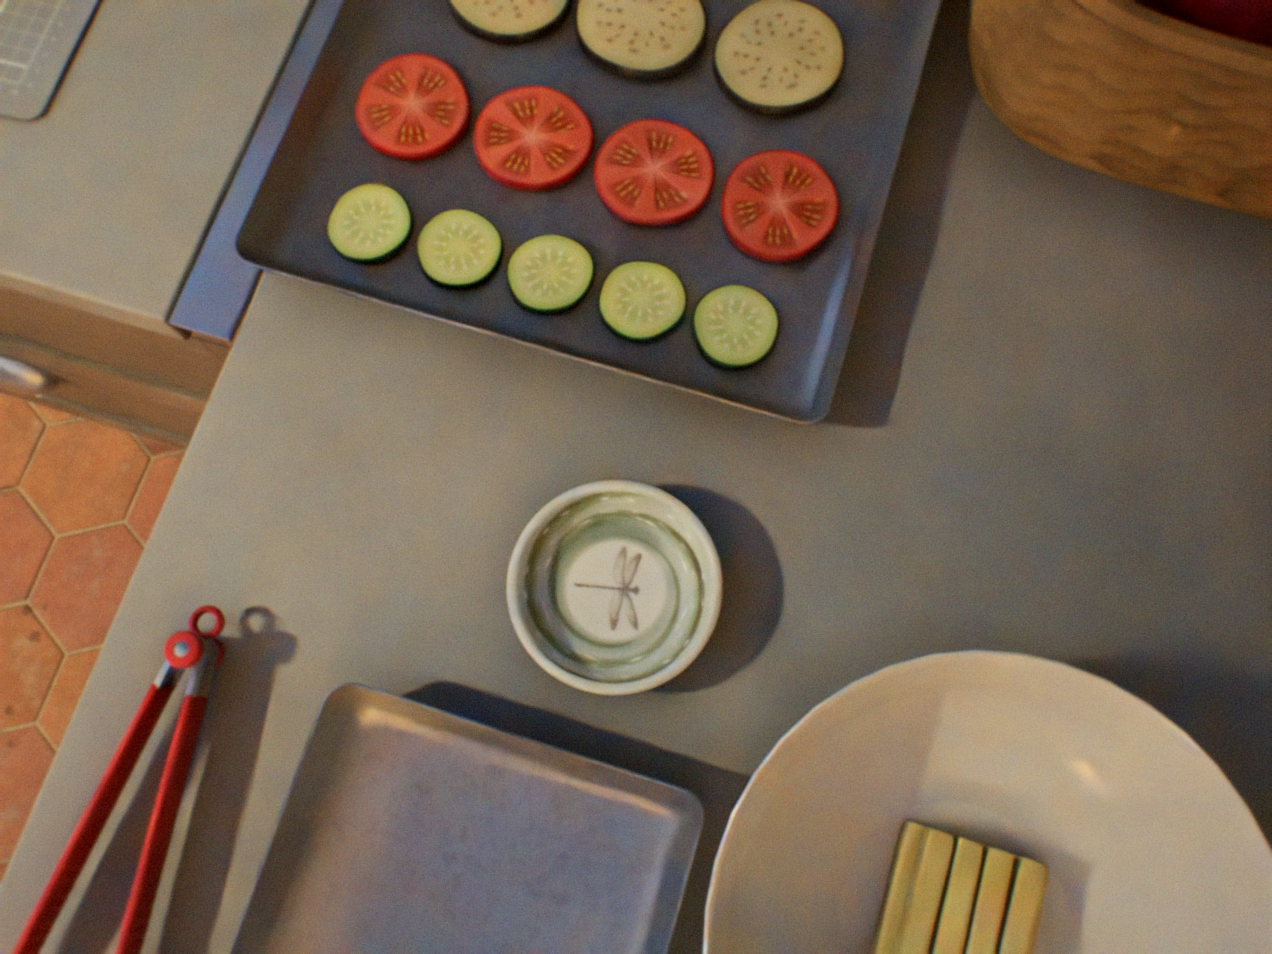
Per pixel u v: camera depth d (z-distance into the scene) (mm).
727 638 472
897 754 443
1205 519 485
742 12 544
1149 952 420
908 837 433
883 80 544
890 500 488
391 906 442
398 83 538
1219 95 440
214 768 459
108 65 553
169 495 492
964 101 543
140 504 1416
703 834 450
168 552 484
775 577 479
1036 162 533
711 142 535
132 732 440
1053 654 469
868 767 441
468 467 494
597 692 444
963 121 540
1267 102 433
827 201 517
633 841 448
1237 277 516
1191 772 399
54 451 1438
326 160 534
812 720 400
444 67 538
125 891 446
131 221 529
